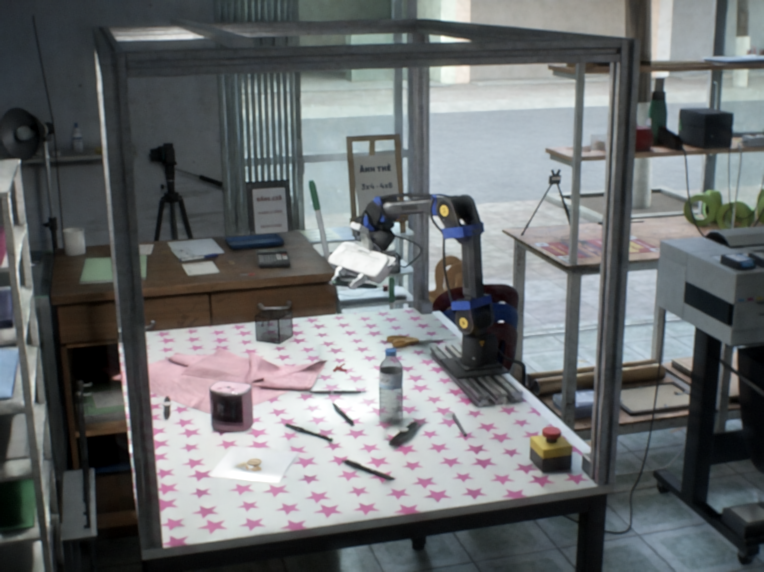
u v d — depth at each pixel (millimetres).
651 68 3589
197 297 3354
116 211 1705
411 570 3349
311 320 3165
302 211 5021
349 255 2826
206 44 4695
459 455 2249
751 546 3296
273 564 3394
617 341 2022
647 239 4033
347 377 2704
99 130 4675
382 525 1997
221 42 1803
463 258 2596
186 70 1673
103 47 1795
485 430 2373
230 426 2378
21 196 2635
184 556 1918
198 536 1929
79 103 4621
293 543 1969
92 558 2538
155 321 3340
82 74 4591
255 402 2545
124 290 1744
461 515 2049
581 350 5328
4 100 4534
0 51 4476
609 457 2094
